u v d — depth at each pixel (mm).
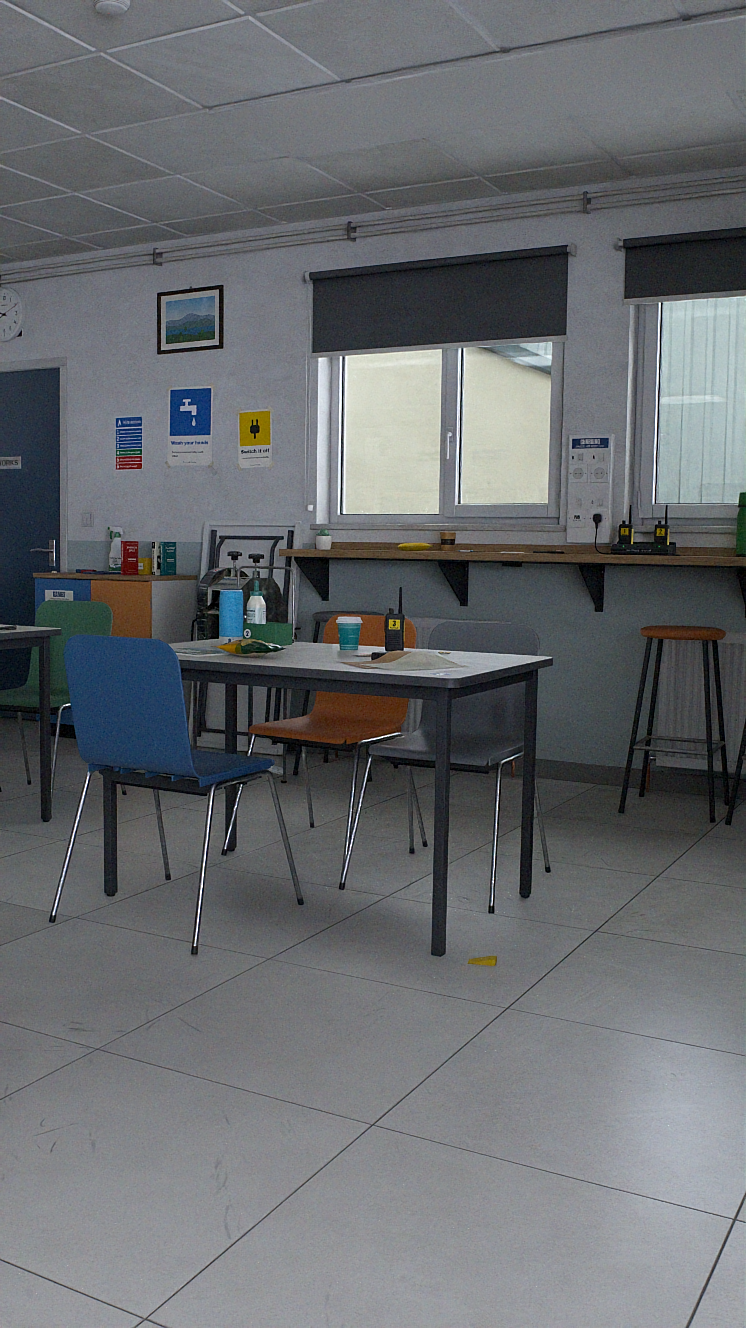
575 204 5337
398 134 4652
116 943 3181
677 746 5209
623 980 2966
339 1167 2039
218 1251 1782
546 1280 1722
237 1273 1728
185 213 5881
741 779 5176
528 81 4089
